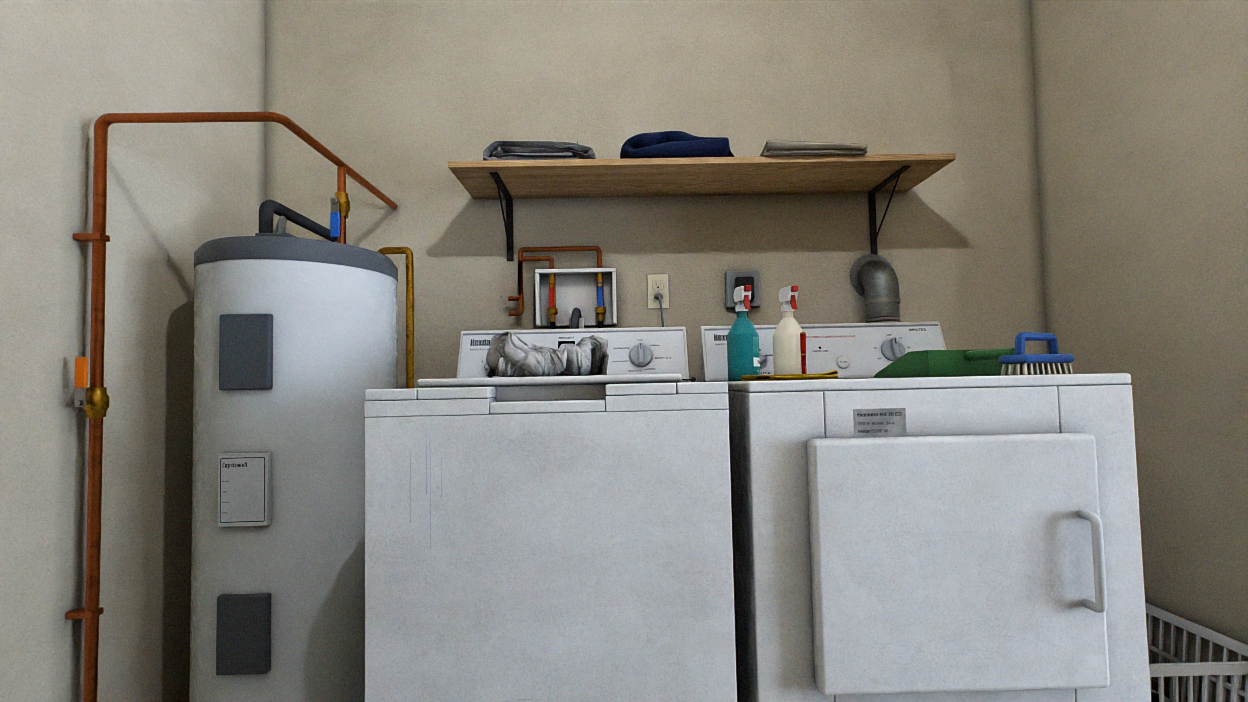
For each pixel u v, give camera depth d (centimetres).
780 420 106.8
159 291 143.9
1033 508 103.1
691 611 105.1
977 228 190.6
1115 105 161.8
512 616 104.5
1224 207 133.5
